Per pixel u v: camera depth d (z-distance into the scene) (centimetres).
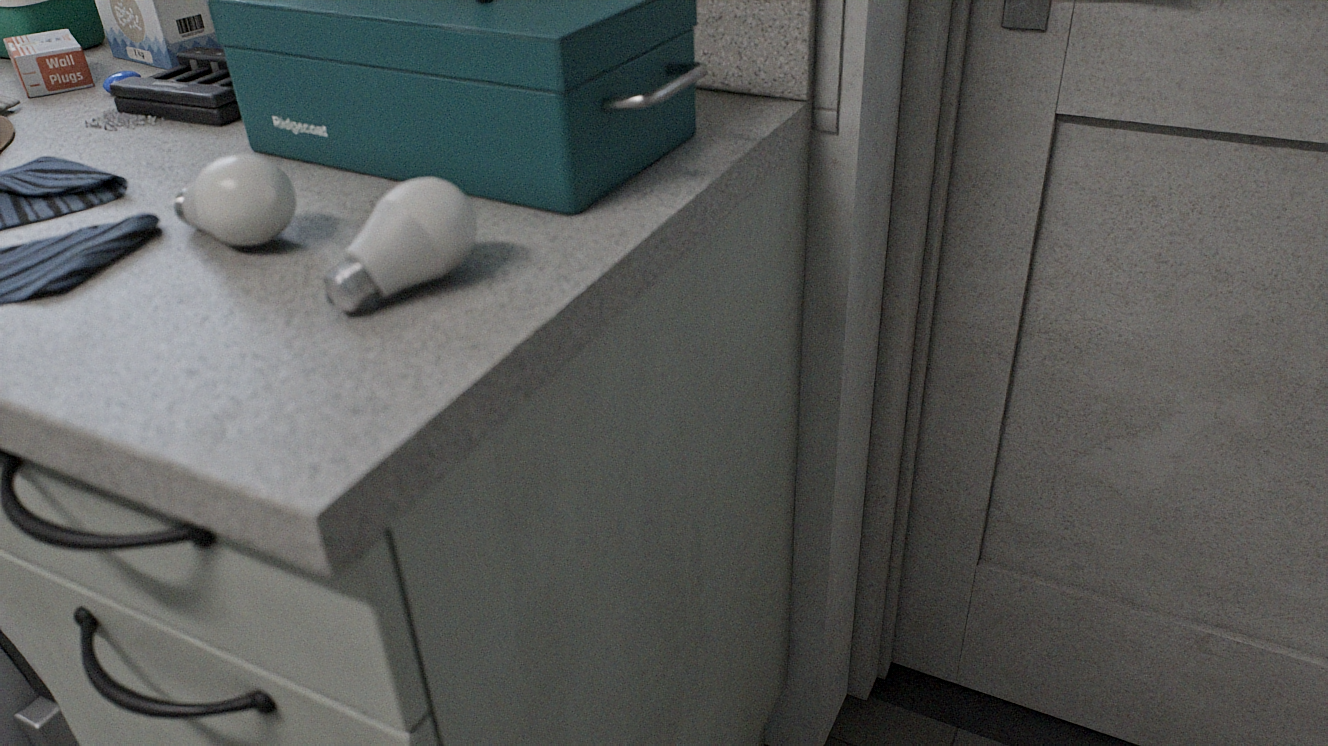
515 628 62.4
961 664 144.9
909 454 127.0
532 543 61.9
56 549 63.8
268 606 54.4
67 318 59.7
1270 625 120.9
